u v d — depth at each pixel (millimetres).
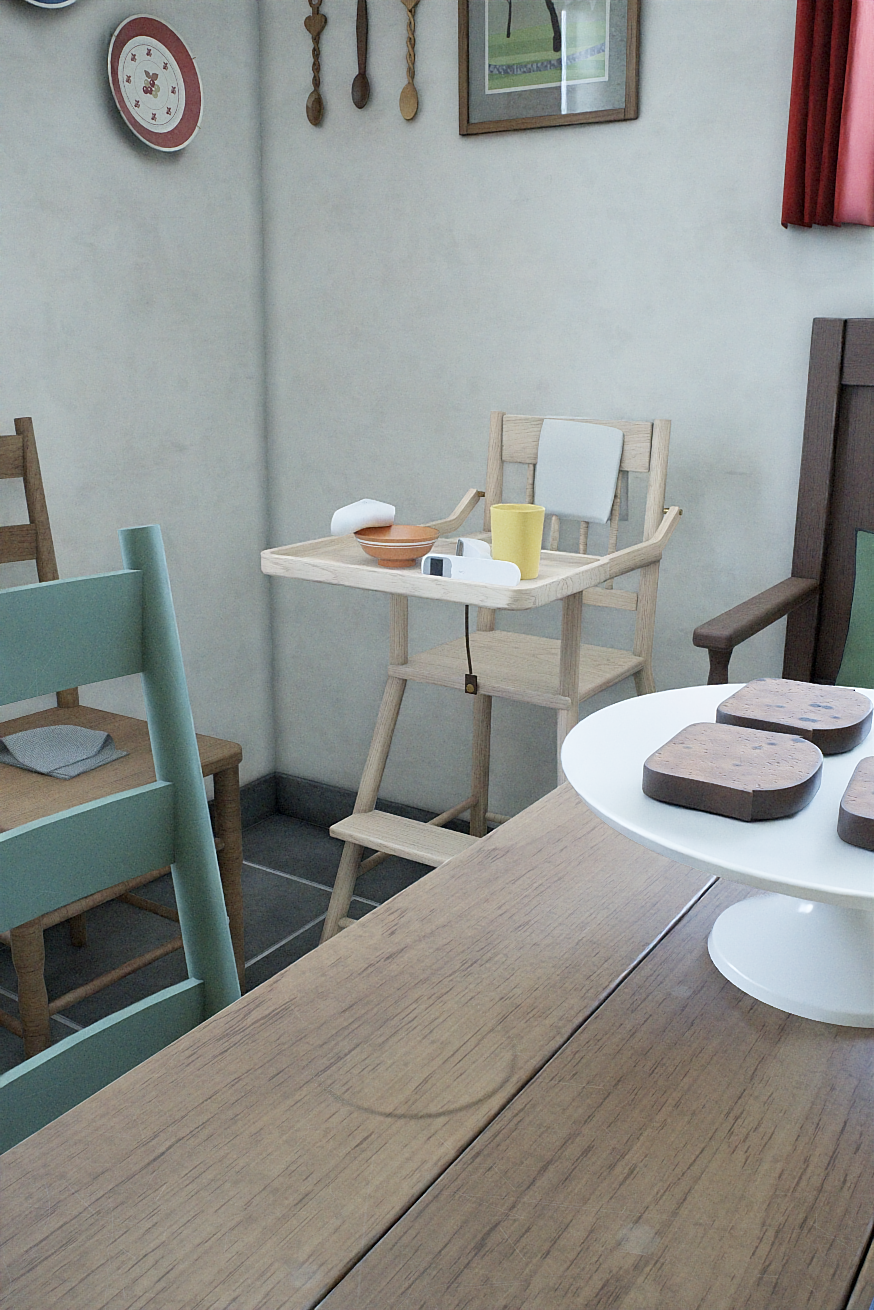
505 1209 395
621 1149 426
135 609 753
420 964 555
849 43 1590
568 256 2008
